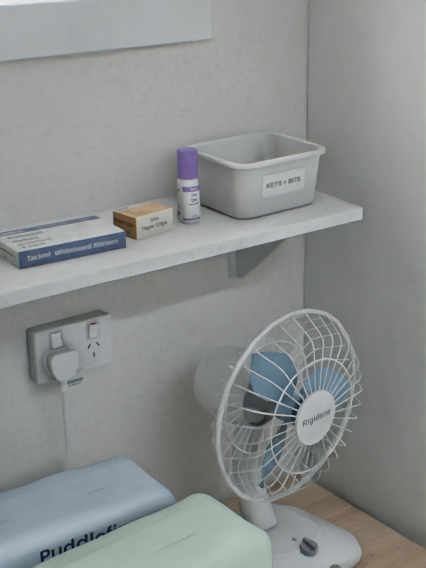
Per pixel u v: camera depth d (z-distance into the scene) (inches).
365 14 66.26
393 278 70.00
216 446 62.94
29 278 54.62
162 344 70.07
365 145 68.91
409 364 70.87
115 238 58.35
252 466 70.12
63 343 64.23
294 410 65.89
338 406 69.63
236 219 63.65
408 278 69.07
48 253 56.30
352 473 77.58
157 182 66.21
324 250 73.98
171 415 72.28
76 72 60.73
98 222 59.58
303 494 77.73
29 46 57.80
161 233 61.09
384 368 72.63
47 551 56.93
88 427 68.33
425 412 70.90
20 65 58.56
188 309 70.57
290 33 69.23
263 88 69.15
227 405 65.46
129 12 60.89
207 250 59.96
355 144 69.51
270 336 75.80
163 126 65.31
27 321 63.39
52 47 58.63
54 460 67.45
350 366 70.48
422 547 72.62
